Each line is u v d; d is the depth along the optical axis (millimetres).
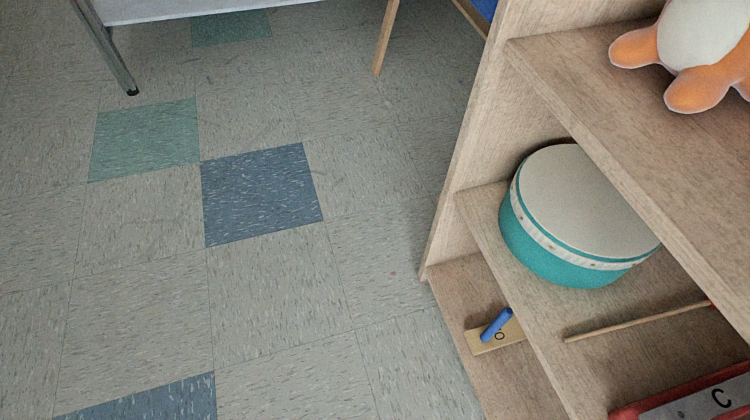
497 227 594
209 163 1124
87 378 784
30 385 773
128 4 1184
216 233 989
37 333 832
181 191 1063
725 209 286
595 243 478
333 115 1258
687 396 423
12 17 1541
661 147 322
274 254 958
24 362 798
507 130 542
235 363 809
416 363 819
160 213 1019
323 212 1036
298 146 1173
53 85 1307
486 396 705
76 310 864
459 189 632
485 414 698
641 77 377
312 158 1147
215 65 1395
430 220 1031
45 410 749
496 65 437
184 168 1111
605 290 538
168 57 1415
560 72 378
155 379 786
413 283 924
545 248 502
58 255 940
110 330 840
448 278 838
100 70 1360
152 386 779
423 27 1581
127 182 1076
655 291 540
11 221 992
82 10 1055
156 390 775
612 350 491
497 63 435
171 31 1513
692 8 311
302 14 1613
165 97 1286
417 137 1210
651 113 346
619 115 344
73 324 846
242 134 1196
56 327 841
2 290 886
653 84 371
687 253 271
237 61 1412
